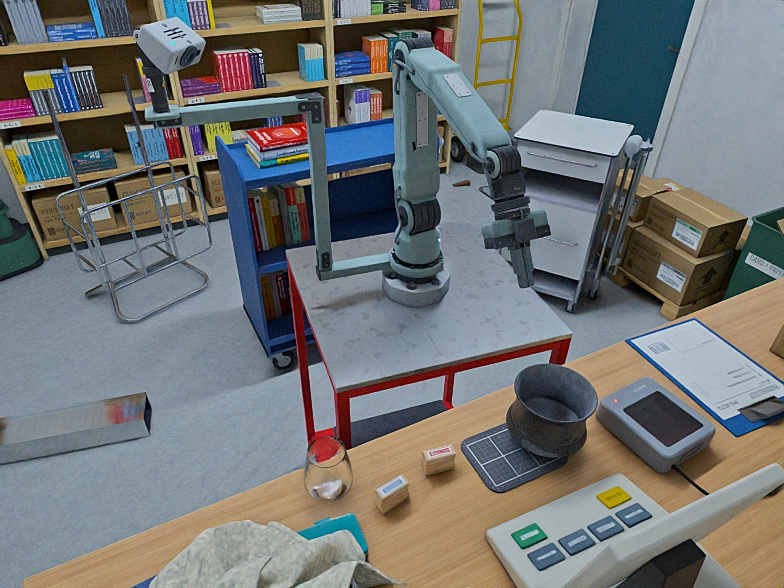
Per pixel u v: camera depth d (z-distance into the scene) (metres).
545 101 4.140
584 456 1.078
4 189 3.256
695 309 2.874
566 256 2.724
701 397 1.200
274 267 2.190
